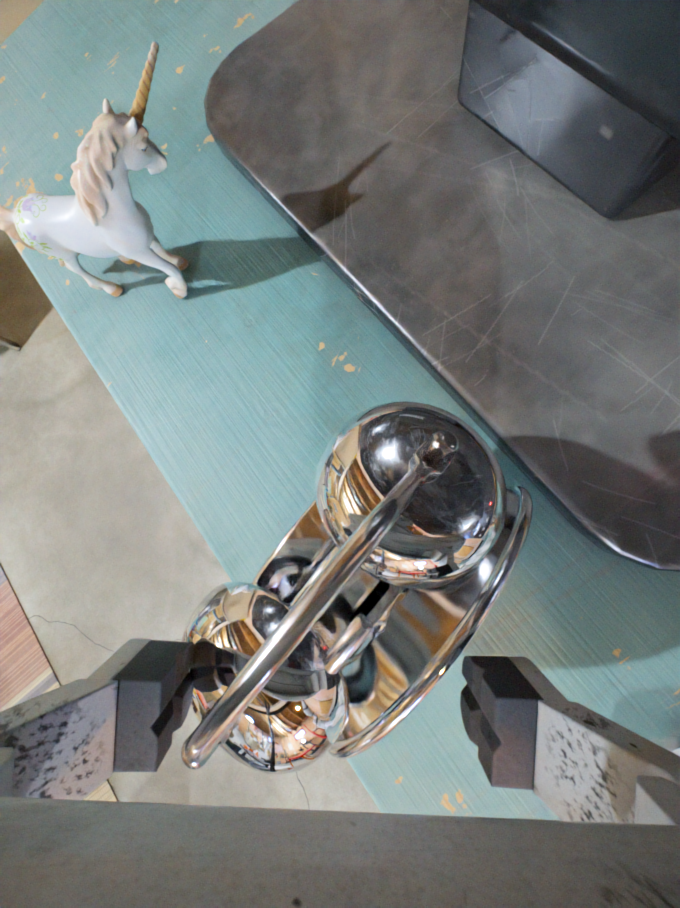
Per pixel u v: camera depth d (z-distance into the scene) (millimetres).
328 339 232
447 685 193
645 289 178
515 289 191
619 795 57
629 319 178
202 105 279
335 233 217
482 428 197
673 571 179
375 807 904
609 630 181
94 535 1168
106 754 66
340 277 225
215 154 270
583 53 123
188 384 249
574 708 66
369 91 225
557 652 185
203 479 237
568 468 175
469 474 81
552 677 184
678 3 98
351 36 233
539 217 193
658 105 116
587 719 63
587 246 187
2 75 331
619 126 151
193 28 291
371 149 219
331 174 223
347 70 230
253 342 243
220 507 232
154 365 256
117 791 1042
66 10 325
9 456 1280
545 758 67
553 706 67
